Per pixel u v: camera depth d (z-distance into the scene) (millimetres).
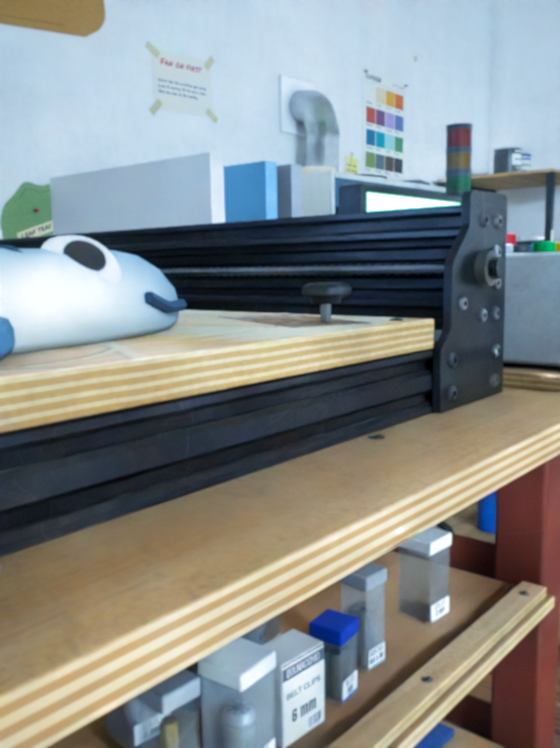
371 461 338
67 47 1674
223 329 384
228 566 222
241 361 307
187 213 806
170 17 1894
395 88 2725
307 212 1579
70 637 181
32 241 780
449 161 754
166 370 275
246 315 486
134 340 334
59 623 188
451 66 3036
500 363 499
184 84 1945
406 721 381
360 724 375
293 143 2307
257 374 315
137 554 233
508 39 3250
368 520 264
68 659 171
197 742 374
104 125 1767
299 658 371
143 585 210
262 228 572
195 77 1973
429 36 2884
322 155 2192
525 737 566
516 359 536
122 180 870
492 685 580
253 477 316
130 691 184
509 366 553
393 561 598
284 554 231
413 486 299
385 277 525
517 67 3239
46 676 165
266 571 222
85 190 918
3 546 232
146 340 333
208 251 636
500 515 557
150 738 372
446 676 417
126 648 182
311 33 2331
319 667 383
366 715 382
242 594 214
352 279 548
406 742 374
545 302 517
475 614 505
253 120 2160
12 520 239
